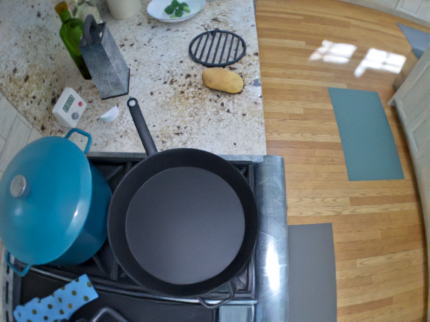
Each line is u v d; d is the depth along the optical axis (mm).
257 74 704
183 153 508
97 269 487
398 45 2193
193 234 472
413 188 1477
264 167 566
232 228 477
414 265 1236
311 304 1192
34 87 556
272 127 1703
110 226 436
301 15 2327
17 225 339
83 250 403
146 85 693
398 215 1399
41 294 414
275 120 1728
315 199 1475
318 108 1775
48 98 628
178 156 513
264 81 1889
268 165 565
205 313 417
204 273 439
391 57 2084
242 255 430
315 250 1330
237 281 436
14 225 339
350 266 1282
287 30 2193
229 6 873
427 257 1247
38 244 336
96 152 586
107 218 438
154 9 830
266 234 500
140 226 479
